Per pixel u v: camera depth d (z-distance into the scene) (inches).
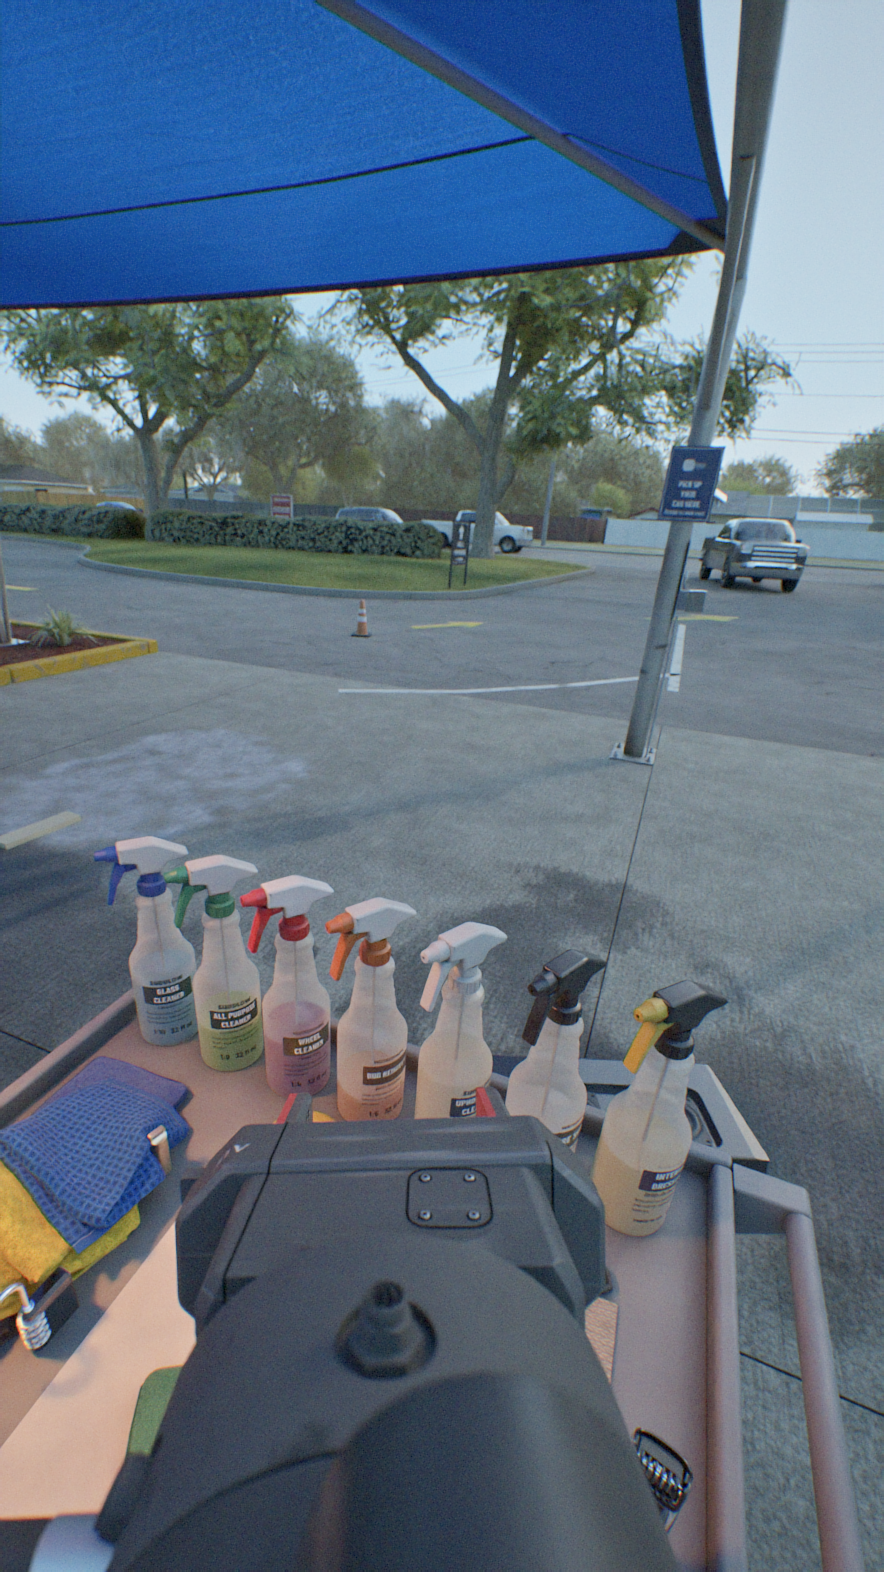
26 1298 22.11
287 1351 3.93
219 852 124.04
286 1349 3.95
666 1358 23.81
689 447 152.29
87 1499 19.72
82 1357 22.98
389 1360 3.72
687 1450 21.46
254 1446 3.38
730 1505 19.41
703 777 174.72
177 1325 24.02
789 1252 26.99
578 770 175.03
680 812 152.28
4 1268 23.73
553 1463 2.20
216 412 772.73
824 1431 21.30
